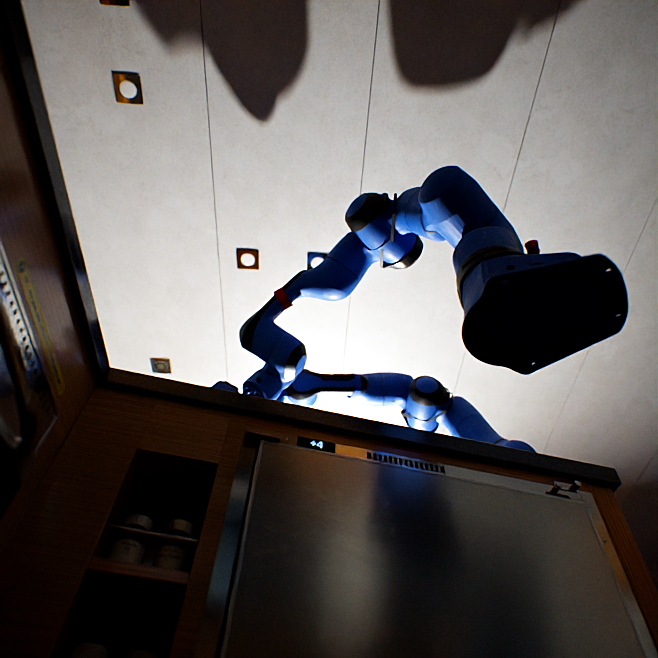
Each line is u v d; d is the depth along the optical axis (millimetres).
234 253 1952
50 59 1570
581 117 1645
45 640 555
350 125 1676
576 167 1738
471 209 957
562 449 2539
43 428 675
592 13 1481
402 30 1517
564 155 1716
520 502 833
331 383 1637
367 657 604
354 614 638
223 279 2019
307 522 720
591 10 1477
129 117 1668
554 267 698
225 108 1650
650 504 2754
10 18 541
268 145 1717
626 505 2769
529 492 853
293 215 1860
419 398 1589
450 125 1670
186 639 586
